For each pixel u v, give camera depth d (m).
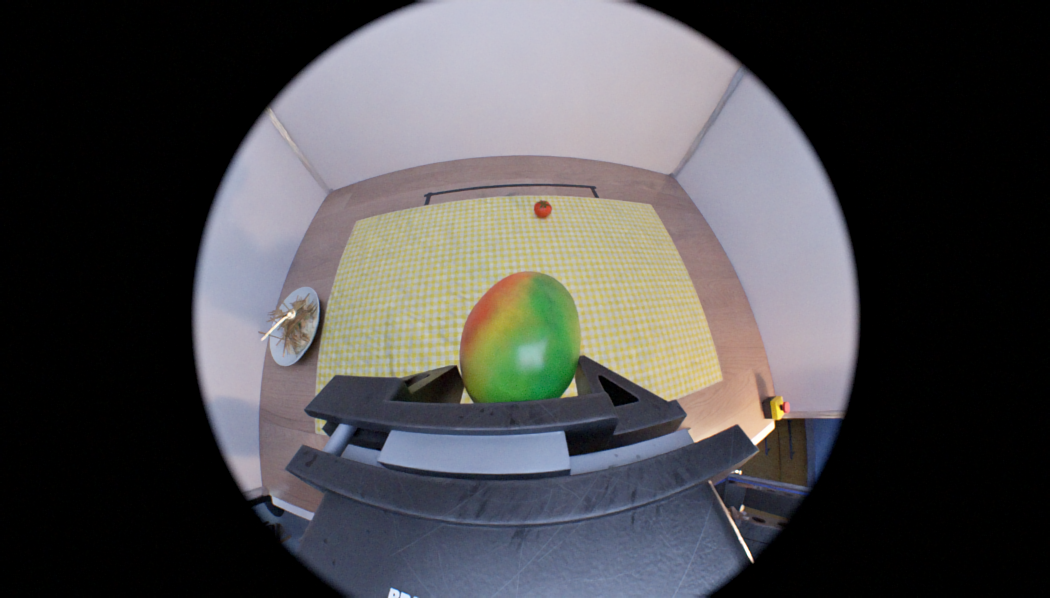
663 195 0.705
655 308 0.493
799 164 0.223
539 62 0.363
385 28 0.175
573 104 0.509
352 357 0.395
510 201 0.596
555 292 0.087
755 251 0.482
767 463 0.460
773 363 0.437
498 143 0.652
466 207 0.577
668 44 0.244
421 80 0.360
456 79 0.386
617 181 0.698
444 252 0.511
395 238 0.524
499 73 0.390
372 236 0.525
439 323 0.442
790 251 0.345
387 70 0.293
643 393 0.066
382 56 0.247
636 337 0.460
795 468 0.321
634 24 0.213
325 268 0.478
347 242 0.515
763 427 0.374
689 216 0.674
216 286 0.199
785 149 0.245
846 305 0.182
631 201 0.654
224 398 0.195
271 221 0.364
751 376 0.437
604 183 0.681
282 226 0.415
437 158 0.664
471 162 0.683
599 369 0.083
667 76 0.350
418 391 0.056
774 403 0.358
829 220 0.193
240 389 0.251
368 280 0.470
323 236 0.525
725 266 0.592
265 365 0.348
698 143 0.574
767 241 0.424
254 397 0.291
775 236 0.389
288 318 0.368
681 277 0.541
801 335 0.333
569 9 0.201
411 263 0.494
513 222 0.562
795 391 0.338
